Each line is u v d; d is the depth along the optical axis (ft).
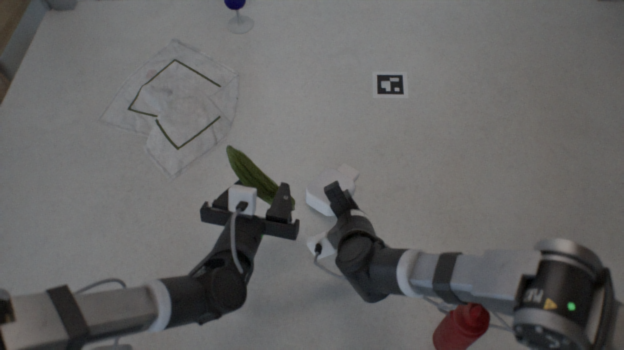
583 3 3.967
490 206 2.998
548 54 3.671
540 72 3.576
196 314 1.790
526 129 3.302
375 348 2.572
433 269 1.739
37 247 2.966
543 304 1.386
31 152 3.362
